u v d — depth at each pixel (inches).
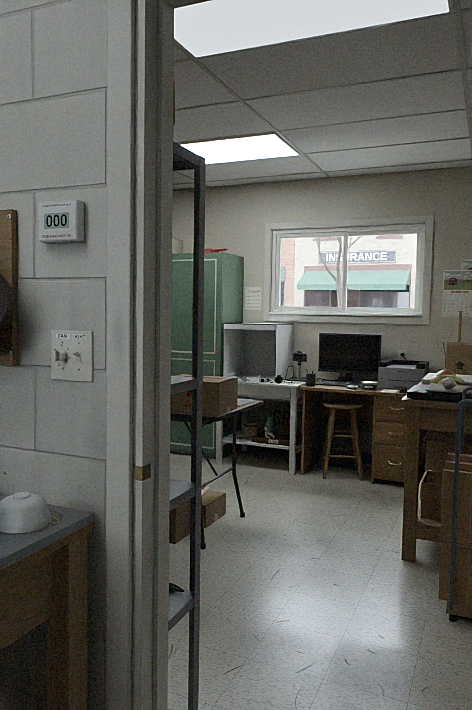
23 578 46.78
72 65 50.39
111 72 48.21
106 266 50.12
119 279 49.00
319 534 141.26
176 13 95.22
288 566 123.05
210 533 140.71
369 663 89.24
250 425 214.63
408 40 104.28
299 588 113.26
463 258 192.48
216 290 207.09
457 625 100.66
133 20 47.43
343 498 169.30
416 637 96.68
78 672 51.02
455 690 83.14
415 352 200.28
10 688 57.39
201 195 65.95
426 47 106.88
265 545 134.00
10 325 53.85
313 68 116.83
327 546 134.03
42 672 55.60
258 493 172.65
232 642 94.30
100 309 50.62
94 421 51.53
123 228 48.57
